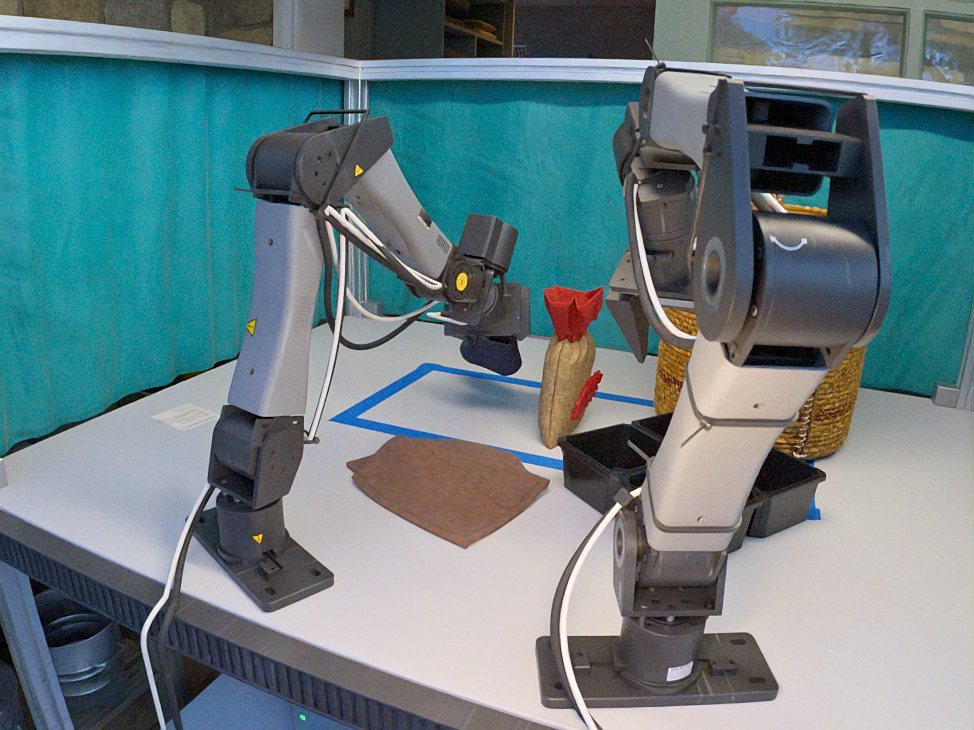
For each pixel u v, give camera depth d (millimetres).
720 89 321
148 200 1033
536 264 1437
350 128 630
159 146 1030
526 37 6002
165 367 1114
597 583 663
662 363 1022
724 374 351
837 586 655
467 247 891
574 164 1353
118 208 990
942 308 1164
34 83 810
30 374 880
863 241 306
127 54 880
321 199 620
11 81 776
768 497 714
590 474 794
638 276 543
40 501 744
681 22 1315
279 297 628
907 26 1139
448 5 3013
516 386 1181
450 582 657
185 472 838
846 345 322
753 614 617
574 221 1382
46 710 872
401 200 719
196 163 1103
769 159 343
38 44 752
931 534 745
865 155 314
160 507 755
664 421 924
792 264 301
